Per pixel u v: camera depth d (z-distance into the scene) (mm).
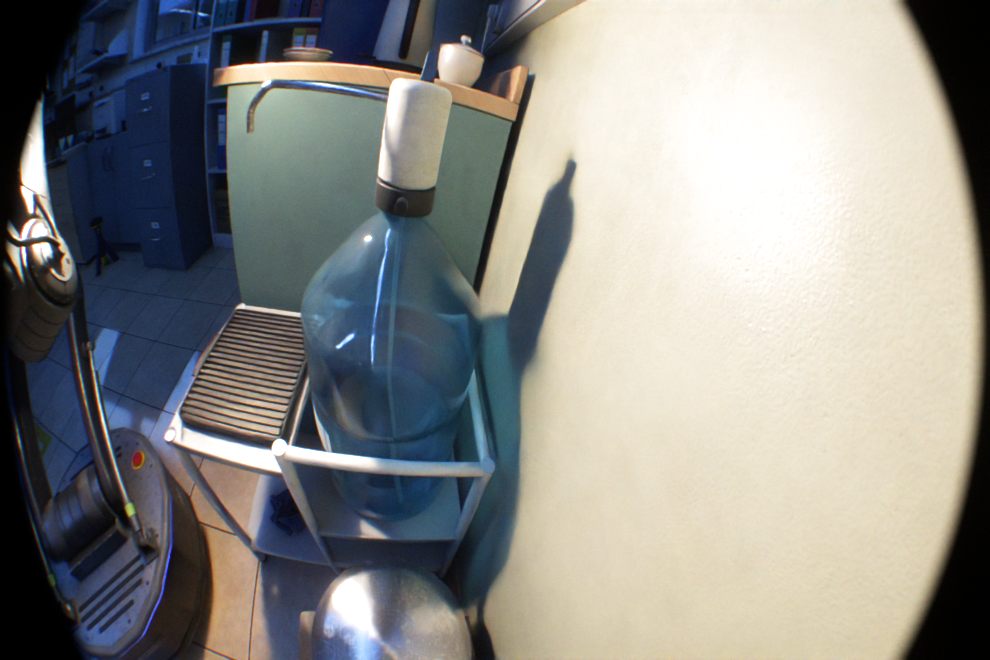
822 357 71
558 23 338
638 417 186
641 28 178
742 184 113
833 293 66
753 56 88
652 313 183
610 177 233
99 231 610
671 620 119
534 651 255
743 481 103
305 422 725
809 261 78
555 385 302
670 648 111
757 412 102
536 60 418
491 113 441
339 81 354
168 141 694
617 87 219
